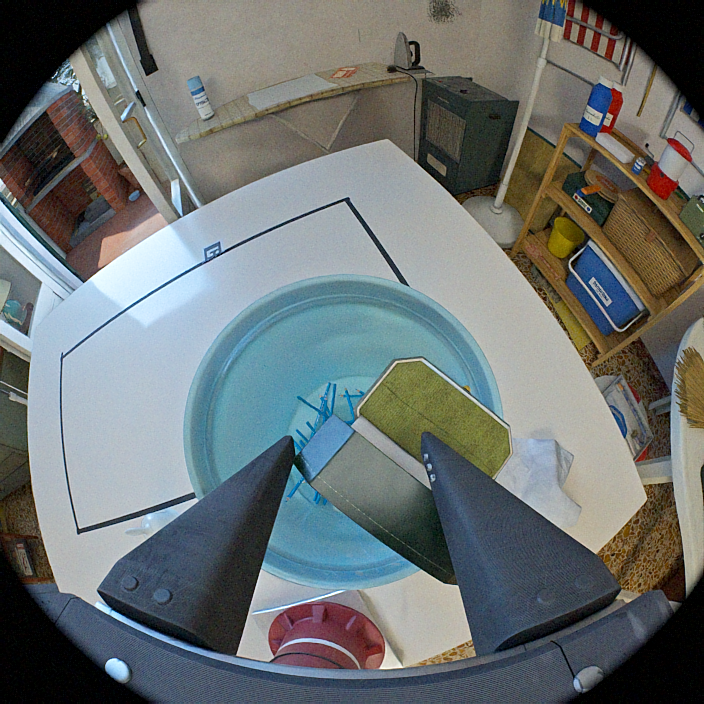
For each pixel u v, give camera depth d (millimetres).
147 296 701
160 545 57
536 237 1473
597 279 1101
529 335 576
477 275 641
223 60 821
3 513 992
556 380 533
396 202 751
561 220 1326
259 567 75
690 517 359
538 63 688
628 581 780
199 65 786
